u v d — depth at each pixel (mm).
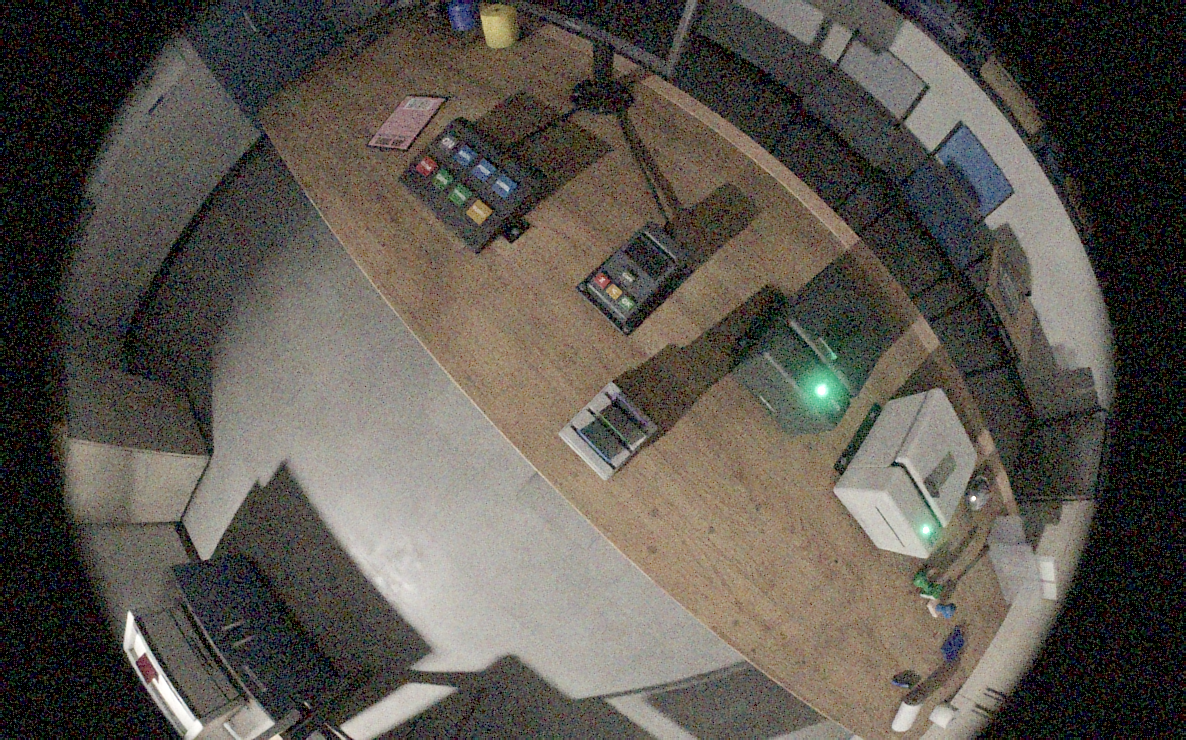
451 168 619
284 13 864
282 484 1416
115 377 856
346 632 1301
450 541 1393
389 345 1525
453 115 683
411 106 688
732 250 625
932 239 1611
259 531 1370
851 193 1470
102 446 635
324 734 1091
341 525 1393
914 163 1383
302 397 1486
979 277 1423
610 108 675
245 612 1006
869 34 981
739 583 532
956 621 483
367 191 651
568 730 1234
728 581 533
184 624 655
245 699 661
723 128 677
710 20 1638
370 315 1548
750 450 568
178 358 1521
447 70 715
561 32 739
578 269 617
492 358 592
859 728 448
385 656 1288
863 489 467
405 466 1441
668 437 572
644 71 707
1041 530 882
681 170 653
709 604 527
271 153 1763
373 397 1488
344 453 1447
